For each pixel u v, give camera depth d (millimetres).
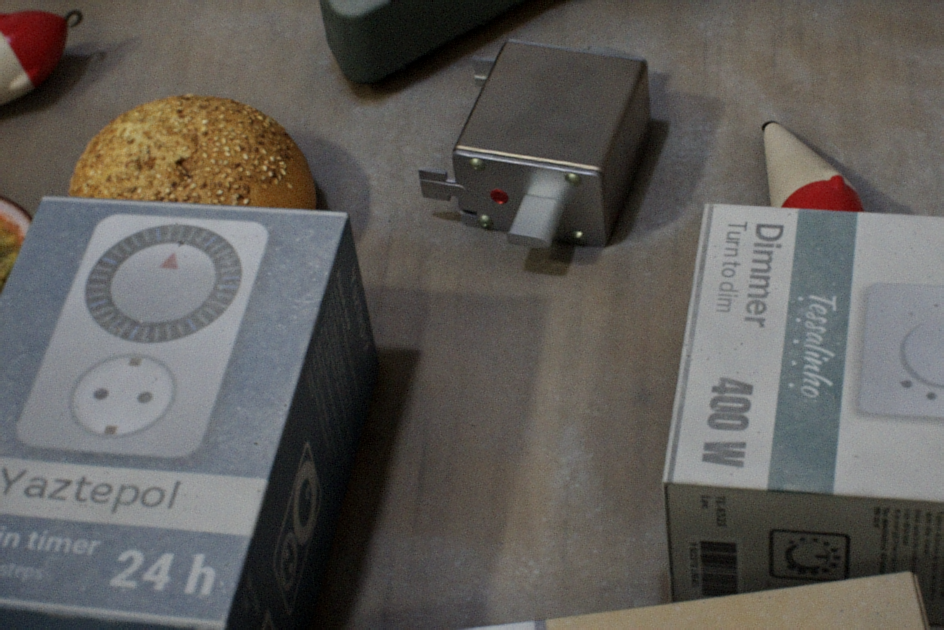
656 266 629
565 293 624
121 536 500
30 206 665
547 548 563
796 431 519
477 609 552
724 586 539
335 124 680
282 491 520
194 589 488
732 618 478
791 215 568
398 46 677
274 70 700
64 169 675
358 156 669
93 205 576
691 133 665
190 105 638
